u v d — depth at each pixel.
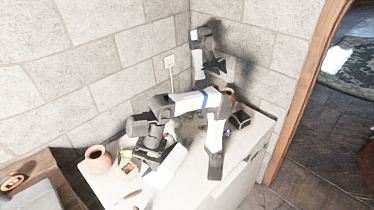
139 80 1.393
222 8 1.249
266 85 1.295
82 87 1.126
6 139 0.976
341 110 2.596
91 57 1.088
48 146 1.123
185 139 1.139
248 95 1.440
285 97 1.238
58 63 0.977
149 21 1.248
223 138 1.174
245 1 1.121
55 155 1.178
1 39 0.822
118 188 0.952
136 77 1.364
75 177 1.353
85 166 1.047
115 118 1.389
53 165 1.017
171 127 1.013
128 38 1.197
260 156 1.408
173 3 1.313
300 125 2.412
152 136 0.676
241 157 1.077
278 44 1.109
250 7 1.118
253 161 1.320
